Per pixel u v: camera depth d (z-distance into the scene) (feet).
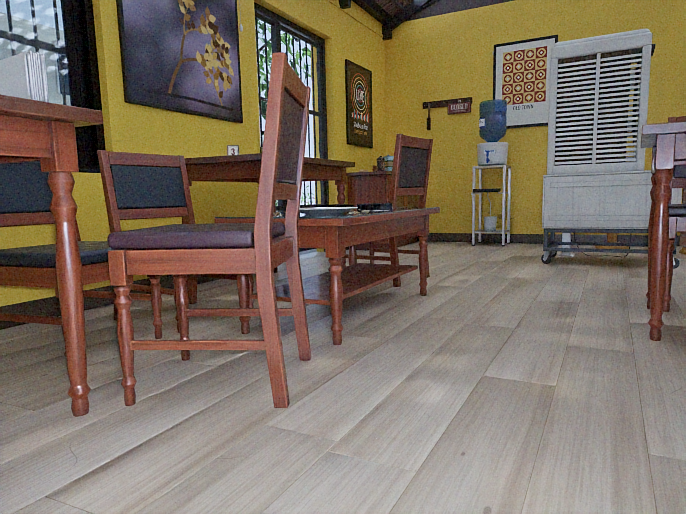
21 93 3.848
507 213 17.928
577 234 17.006
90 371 5.500
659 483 3.199
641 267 11.806
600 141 11.807
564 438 3.774
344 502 3.044
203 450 3.711
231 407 4.450
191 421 4.196
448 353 5.798
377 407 4.373
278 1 13.145
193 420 4.213
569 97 12.032
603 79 11.653
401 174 9.954
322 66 15.756
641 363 5.357
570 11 16.394
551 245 13.308
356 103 17.146
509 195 17.657
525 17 16.985
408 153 10.031
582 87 11.850
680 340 6.138
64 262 4.178
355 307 8.273
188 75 10.366
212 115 10.998
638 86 11.371
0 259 5.622
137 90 9.280
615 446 3.651
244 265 4.307
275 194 4.395
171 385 5.013
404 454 3.581
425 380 4.978
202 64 10.706
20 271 5.566
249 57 12.174
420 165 10.529
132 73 9.177
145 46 9.413
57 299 8.126
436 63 18.440
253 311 5.648
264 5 12.931
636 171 11.482
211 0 10.893
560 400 4.450
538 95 17.003
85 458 3.657
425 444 3.717
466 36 17.877
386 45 19.193
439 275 11.304
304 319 5.599
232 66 11.540
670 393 4.573
